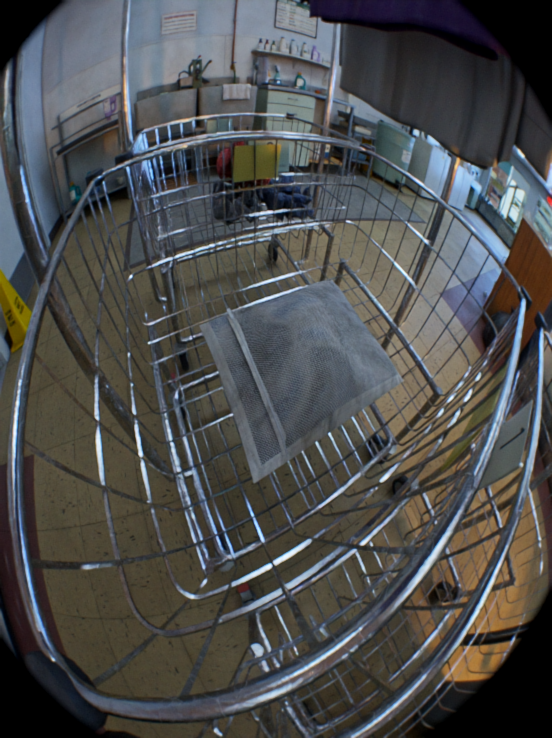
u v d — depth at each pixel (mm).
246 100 1647
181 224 1610
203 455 777
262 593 547
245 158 432
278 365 397
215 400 892
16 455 61
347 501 712
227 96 1543
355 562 596
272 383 396
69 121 1207
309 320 417
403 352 1082
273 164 469
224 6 1064
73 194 1642
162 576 540
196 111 1664
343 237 1644
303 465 780
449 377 1016
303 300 473
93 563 92
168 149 344
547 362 672
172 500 682
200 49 1419
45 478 602
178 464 369
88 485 646
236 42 1482
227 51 1541
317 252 1482
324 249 1513
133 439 373
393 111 246
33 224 114
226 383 434
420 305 1312
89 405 817
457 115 145
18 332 894
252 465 361
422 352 1094
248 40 1497
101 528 577
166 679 321
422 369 512
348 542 146
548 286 584
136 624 421
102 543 549
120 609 436
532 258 701
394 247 1694
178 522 646
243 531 653
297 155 2276
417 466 183
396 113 243
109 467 702
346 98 2288
